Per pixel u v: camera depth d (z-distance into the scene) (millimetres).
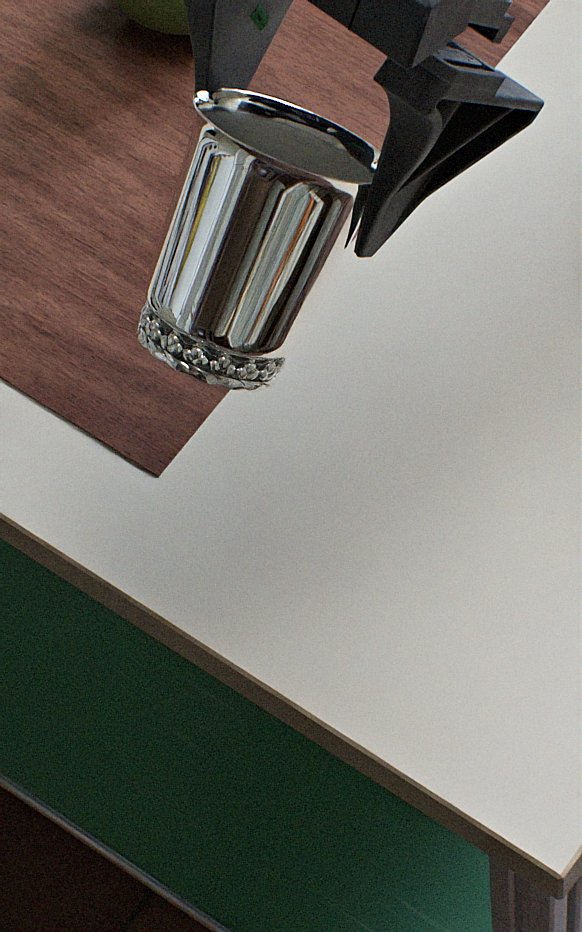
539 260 1115
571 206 1126
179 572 1063
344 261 1122
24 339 1116
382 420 1087
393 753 1023
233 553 1065
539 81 1156
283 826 1514
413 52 777
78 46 1181
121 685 1560
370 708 1031
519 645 1039
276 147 954
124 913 1734
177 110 1162
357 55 1168
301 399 1094
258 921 1490
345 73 1164
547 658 1035
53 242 1136
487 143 920
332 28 1175
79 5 1191
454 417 1085
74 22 1187
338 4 784
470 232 1124
